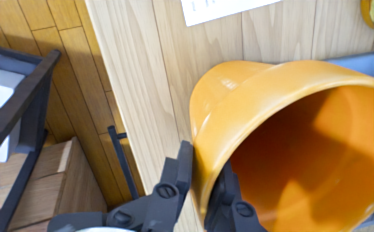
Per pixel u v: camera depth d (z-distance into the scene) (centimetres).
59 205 69.6
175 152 27.9
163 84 24.0
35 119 78.2
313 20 24.7
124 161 34.5
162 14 21.2
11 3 75.9
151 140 26.5
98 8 19.9
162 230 9.7
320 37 25.7
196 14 21.7
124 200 120.8
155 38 21.9
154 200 11.0
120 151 33.6
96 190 108.3
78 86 91.6
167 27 21.8
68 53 85.9
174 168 14.1
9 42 80.3
